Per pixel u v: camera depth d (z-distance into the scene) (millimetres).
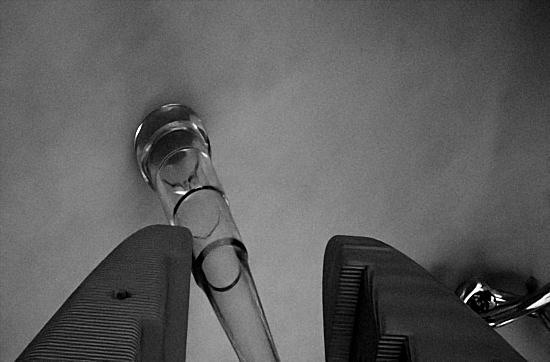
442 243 141
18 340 123
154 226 98
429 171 134
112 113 113
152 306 85
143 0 108
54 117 111
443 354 83
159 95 115
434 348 84
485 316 139
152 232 96
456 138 133
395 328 86
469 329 87
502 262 147
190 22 112
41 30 106
